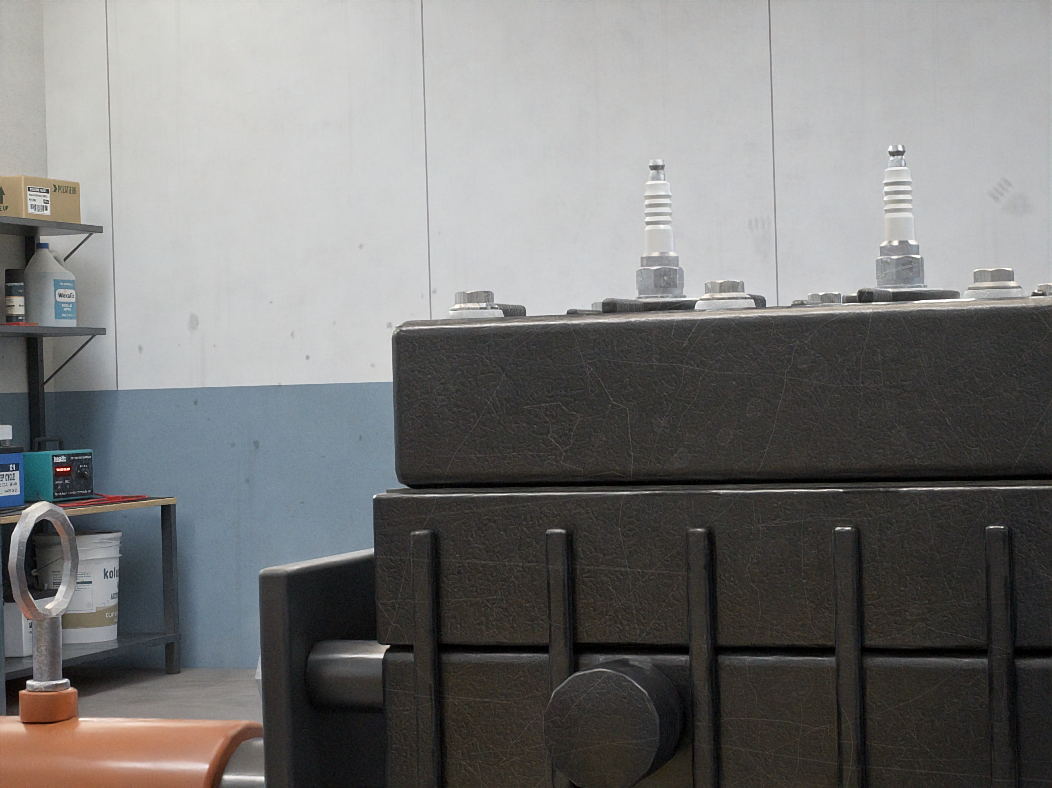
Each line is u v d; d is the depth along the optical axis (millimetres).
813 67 7930
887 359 781
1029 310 766
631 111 8136
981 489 767
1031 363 766
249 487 8614
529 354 821
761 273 7996
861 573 779
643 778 788
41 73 8847
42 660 992
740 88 8012
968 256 7773
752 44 7996
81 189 8824
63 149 8847
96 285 8809
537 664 816
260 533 8602
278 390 8572
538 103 8244
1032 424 766
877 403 782
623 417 810
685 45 8071
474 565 823
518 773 819
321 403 8518
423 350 833
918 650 778
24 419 8667
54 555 8298
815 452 789
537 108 8245
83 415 8829
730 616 794
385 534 834
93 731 973
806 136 7941
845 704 776
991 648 760
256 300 8600
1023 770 763
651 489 808
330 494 8511
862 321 783
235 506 8633
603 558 808
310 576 859
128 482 8772
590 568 809
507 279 8289
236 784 940
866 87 7874
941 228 7800
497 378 825
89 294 8819
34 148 8787
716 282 815
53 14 8853
